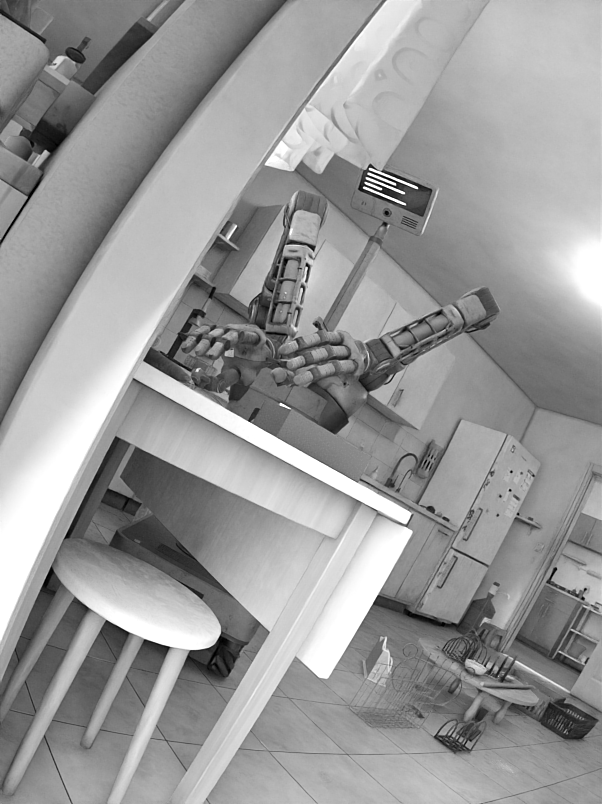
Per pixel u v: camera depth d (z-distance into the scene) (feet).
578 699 14.623
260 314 6.587
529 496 19.447
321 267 12.906
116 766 3.256
